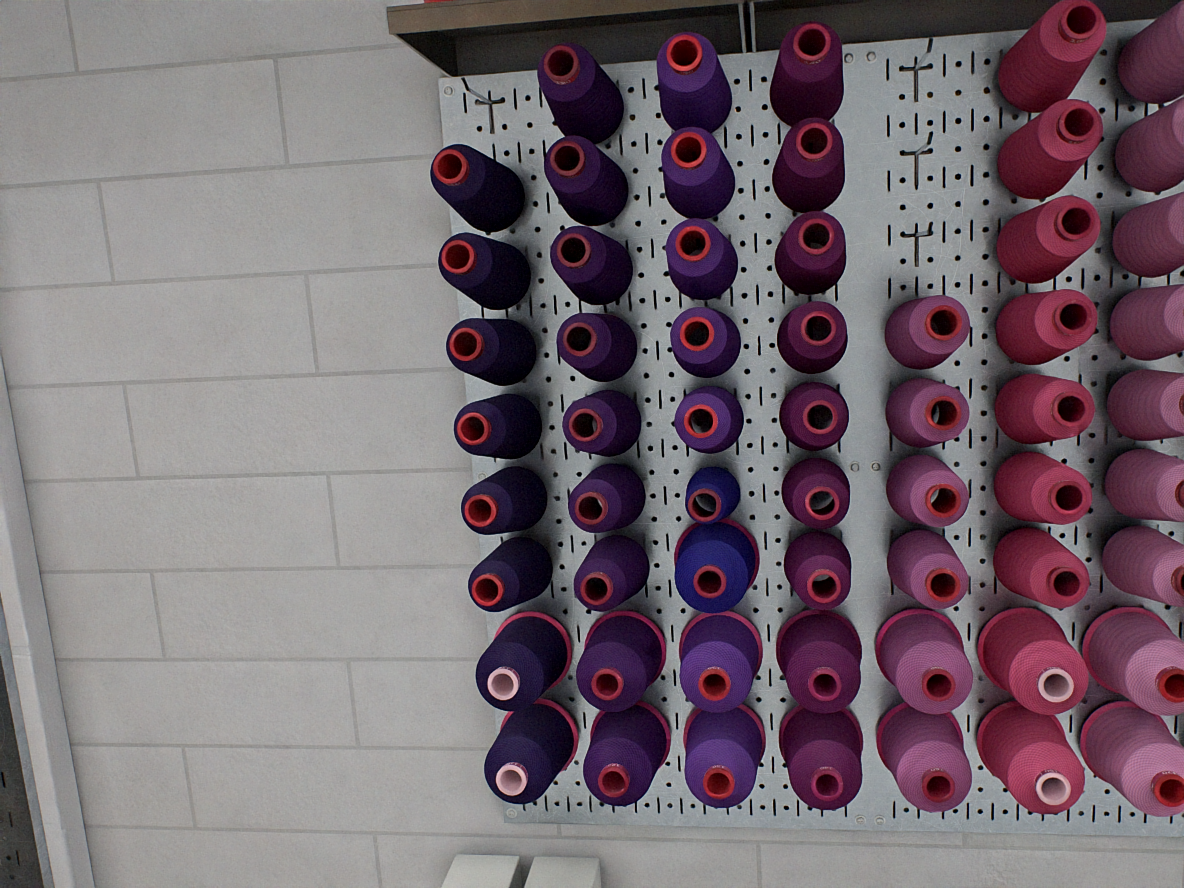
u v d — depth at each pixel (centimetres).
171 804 139.5
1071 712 118.5
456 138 114.6
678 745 125.8
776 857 129.4
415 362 122.7
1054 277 105.3
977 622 117.8
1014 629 111.6
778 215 111.8
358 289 121.8
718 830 129.6
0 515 128.9
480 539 123.8
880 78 107.7
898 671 107.9
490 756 116.1
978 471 114.4
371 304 121.9
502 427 104.7
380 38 115.6
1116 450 112.0
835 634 112.1
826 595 103.6
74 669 137.3
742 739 114.4
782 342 105.6
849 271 112.0
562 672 123.7
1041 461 103.6
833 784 111.2
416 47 101.4
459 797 133.6
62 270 126.2
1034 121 94.9
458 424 103.1
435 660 130.3
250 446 127.6
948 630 113.6
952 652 106.8
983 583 119.0
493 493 106.0
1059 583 104.9
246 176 120.9
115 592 134.2
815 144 100.6
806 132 94.3
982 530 115.7
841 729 115.2
